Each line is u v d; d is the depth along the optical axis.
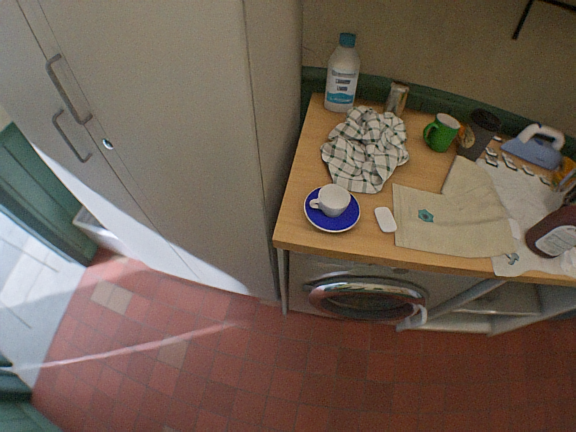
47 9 0.215
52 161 0.584
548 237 0.378
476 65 0.587
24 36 0.249
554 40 0.413
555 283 0.401
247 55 0.287
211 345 1.122
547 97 0.555
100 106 0.376
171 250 0.934
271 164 0.551
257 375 1.038
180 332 1.155
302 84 0.825
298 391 0.991
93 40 0.265
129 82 0.327
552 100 0.553
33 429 0.624
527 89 0.570
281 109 0.552
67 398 0.856
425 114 0.771
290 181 0.569
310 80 0.792
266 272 0.877
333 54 0.612
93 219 1.350
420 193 0.543
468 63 0.593
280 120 0.564
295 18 0.509
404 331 1.142
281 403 0.957
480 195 0.531
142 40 0.265
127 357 1.048
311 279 0.782
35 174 0.920
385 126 0.646
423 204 0.523
